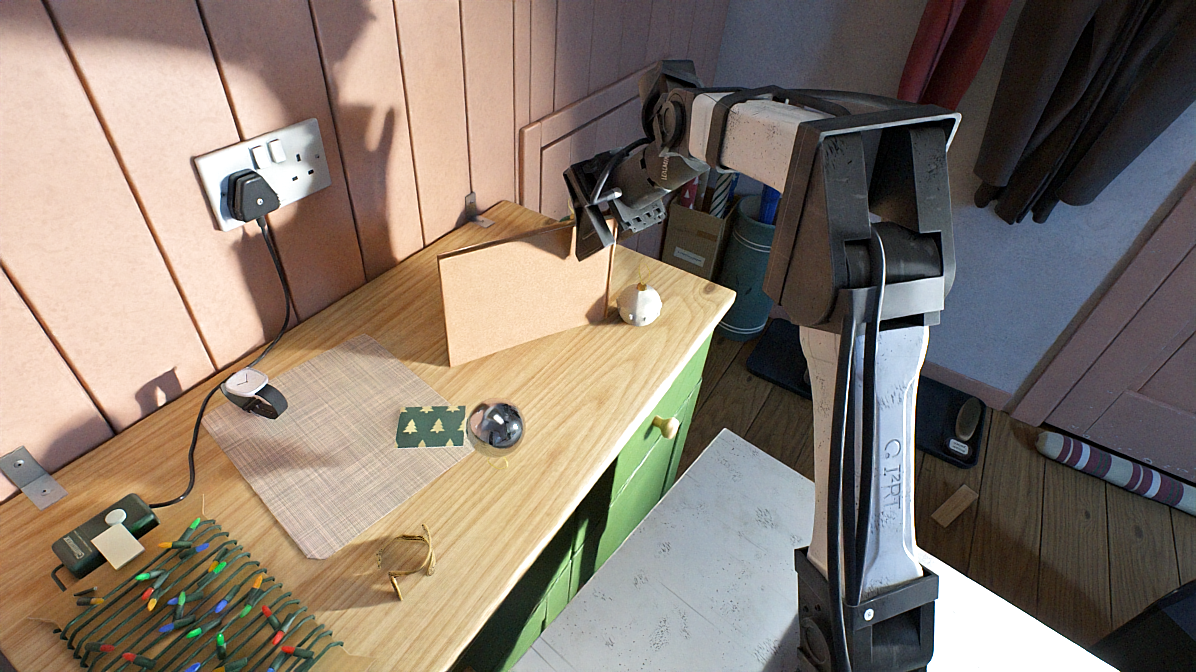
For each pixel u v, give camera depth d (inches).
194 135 24.53
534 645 20.69
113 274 24.01
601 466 27.03
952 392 74.53
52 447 24.71
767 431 68.70
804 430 69.17
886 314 14.22
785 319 83.43
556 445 27.63
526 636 29.71
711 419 69.53
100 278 23.66
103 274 23.70
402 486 25.41
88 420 25.51
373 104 31.41
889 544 15.71
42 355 23.05
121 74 21.58
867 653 15.88
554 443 27.71
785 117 16.75
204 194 25.84
